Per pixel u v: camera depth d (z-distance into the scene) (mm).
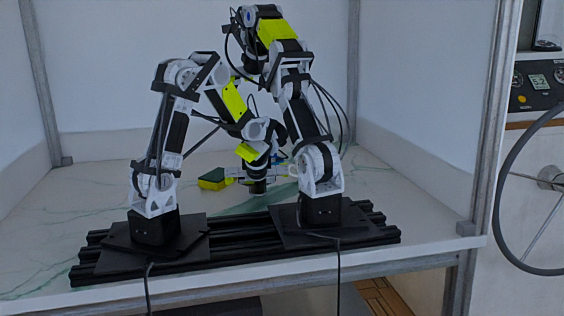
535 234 1706
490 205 901
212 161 1459
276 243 853
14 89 1189
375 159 1439
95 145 1474
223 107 903
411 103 1197
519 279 1762
